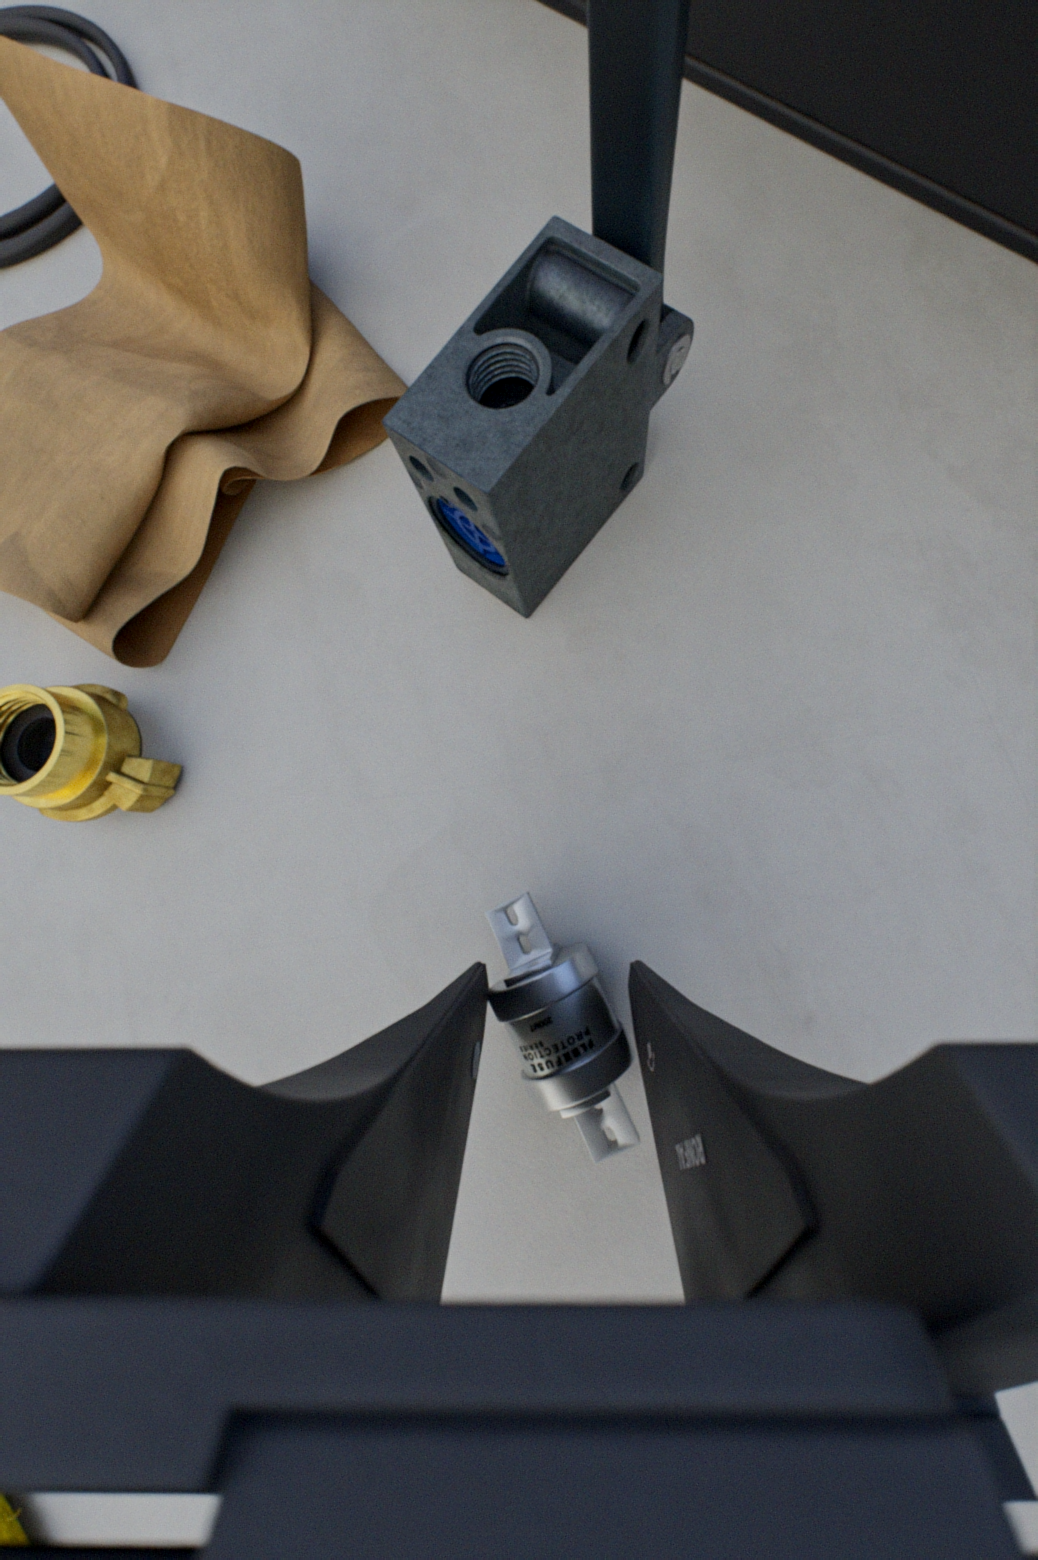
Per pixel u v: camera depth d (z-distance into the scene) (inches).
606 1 3.33
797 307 6.80
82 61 8.53
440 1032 3.61
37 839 6.94
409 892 6.34
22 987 6.69
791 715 6.14
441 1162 3.72
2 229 8.04
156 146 5.66
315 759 6.68
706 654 6.34
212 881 6.62
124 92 5.42
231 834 6.67
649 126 3.72
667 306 5.33
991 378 6.42
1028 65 5.42
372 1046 3.28
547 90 7.64
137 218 6.36
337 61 8.12
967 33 5.52
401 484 7.06
